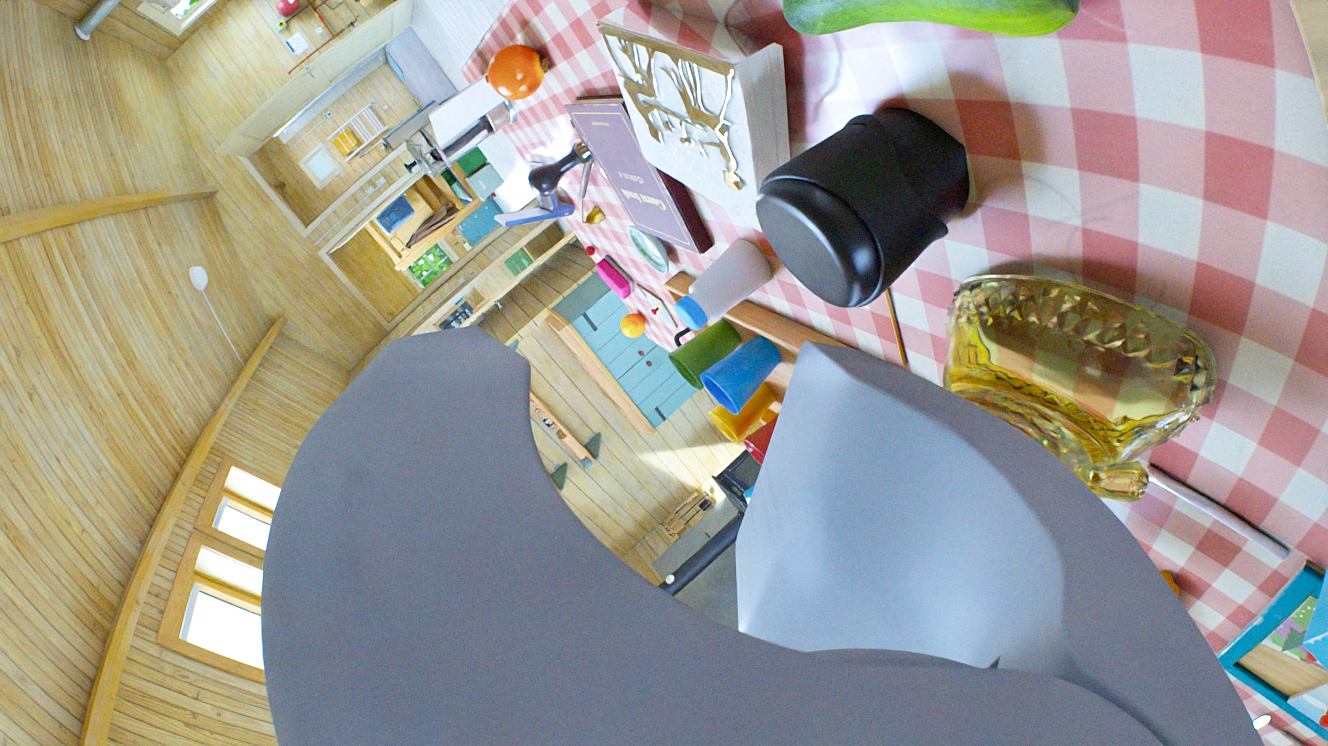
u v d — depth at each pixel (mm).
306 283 4238
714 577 3500
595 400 3436
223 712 1146
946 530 59
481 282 5133
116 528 1248
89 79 1461
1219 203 128
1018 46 172
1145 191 164
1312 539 128
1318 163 69
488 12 2399
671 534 3934
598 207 920
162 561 1431
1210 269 151
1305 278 99
